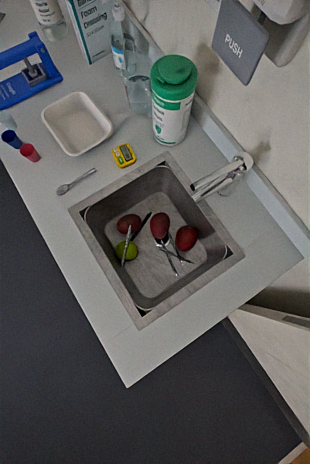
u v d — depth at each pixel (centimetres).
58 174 59.6
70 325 135.9
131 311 52.0
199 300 52.8
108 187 58.6
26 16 71.4
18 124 62.9
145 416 125.6
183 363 131.8
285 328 54.1
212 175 41.9
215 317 52.0
